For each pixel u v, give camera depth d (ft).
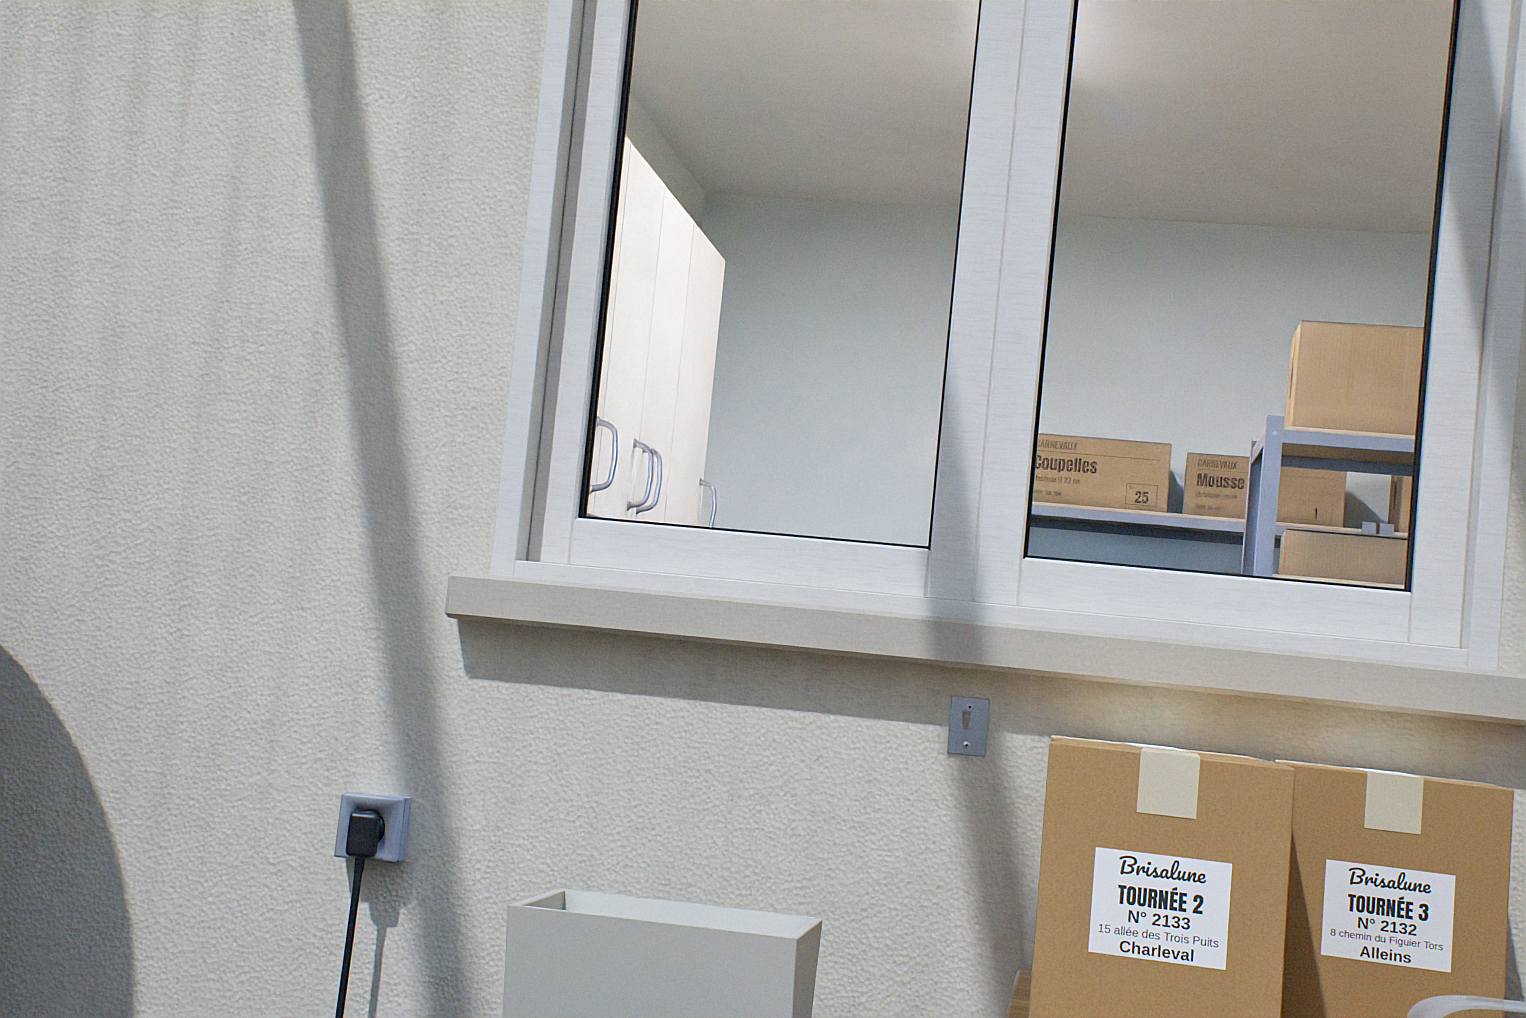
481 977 7.818
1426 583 7.607
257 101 8.265
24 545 8.232
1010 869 7.577
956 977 7.570
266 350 8.166
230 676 8.065
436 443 8.034
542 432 8.130
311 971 7.913
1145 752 6.093
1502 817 6.662
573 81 8.209
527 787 7.859
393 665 7.977
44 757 8.140
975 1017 7.548
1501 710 7.233
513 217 8.073
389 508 8.037
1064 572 7.792
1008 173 7.962
